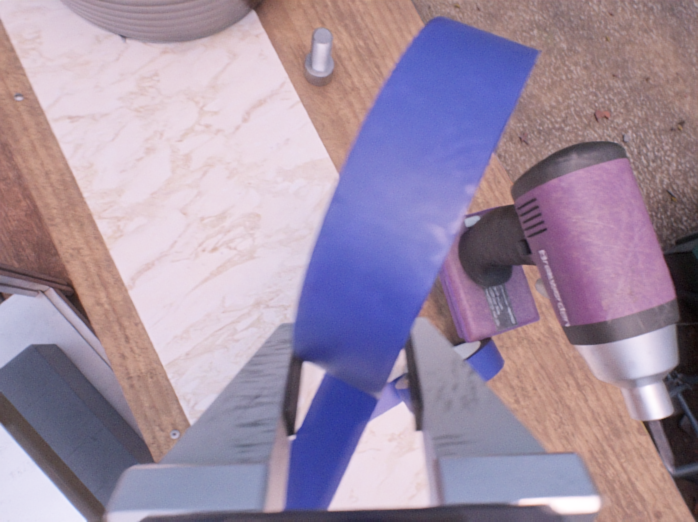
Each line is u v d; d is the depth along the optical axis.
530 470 0.090
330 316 0.097
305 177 0.493
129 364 0.443
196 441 0.103
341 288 0.093
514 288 0.417
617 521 0.484
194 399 0.445
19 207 1.208
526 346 0.499
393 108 0.088
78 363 1.034
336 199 0.088
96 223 0.458
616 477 0.491
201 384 0.448
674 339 0.252
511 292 0.416
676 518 0.494
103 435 0.928
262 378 0.119
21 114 0.464
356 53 0.524
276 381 0.118
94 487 0.912
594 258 0.248
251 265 0.472
